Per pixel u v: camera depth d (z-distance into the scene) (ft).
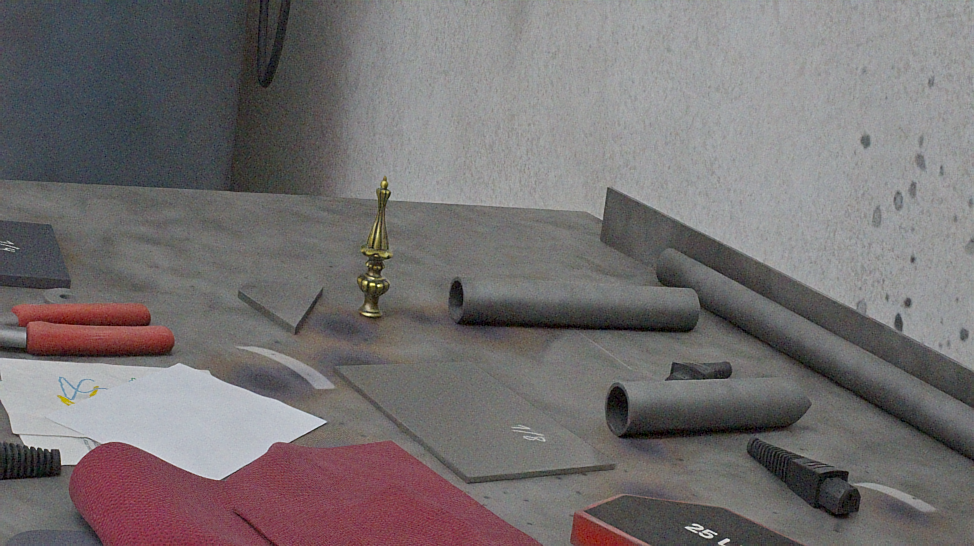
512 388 2.986
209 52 5.480
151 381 2.613
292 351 2.941
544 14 5.101
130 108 5.216
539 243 4.210
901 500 2.772
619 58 4.726
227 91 5.684
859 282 3.799
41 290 2.982
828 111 3.909
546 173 5.072
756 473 2.779
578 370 3.178
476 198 5.463
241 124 7.438
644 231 4.202
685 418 2.877
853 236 3.821
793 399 3.031
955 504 2.803
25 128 5.051
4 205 3.523
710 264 3.951
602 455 2.689
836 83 3.884
